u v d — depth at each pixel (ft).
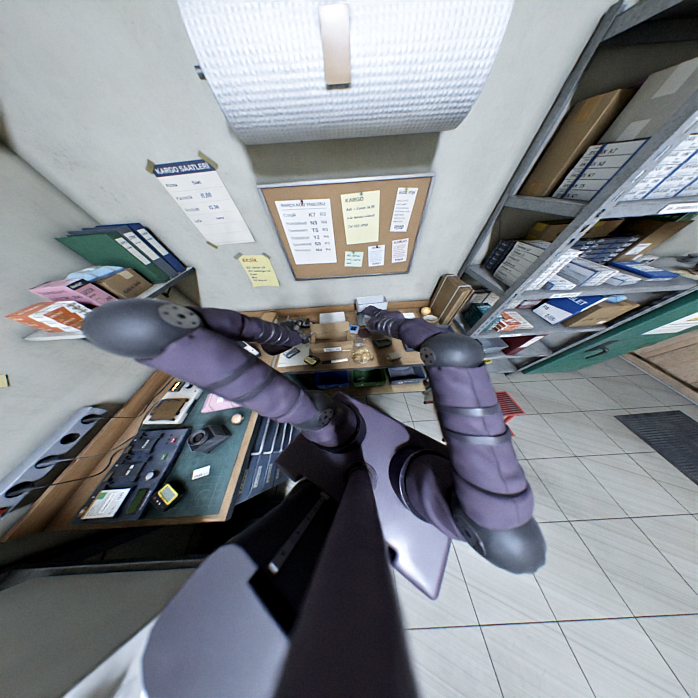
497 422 0.820
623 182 1.303
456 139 1.827
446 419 0.916
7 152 1.706
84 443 1.980
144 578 1.309
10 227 1.678
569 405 4.611
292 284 3.337
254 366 0.906
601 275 2.240
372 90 1.171
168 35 1.300
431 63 1.085
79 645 0.862
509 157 1.966
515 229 2.659
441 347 0.909
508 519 0.746
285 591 0.552
